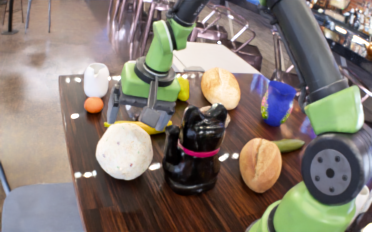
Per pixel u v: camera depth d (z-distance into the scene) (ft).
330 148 0.865
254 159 2.135
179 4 1.342
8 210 2.564
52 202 2.851
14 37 13.505
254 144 2.255
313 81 0.927
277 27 1.024
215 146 1.902
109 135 1.943
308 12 0.922
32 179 5.774
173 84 1.677
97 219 1.696
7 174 5.679
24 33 14.232
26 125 7.346
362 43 13.322
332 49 6.394
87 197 1.830
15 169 5.879
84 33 15.204
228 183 2.204
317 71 0.908
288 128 3.122
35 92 8.936
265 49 9.799
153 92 1.527
